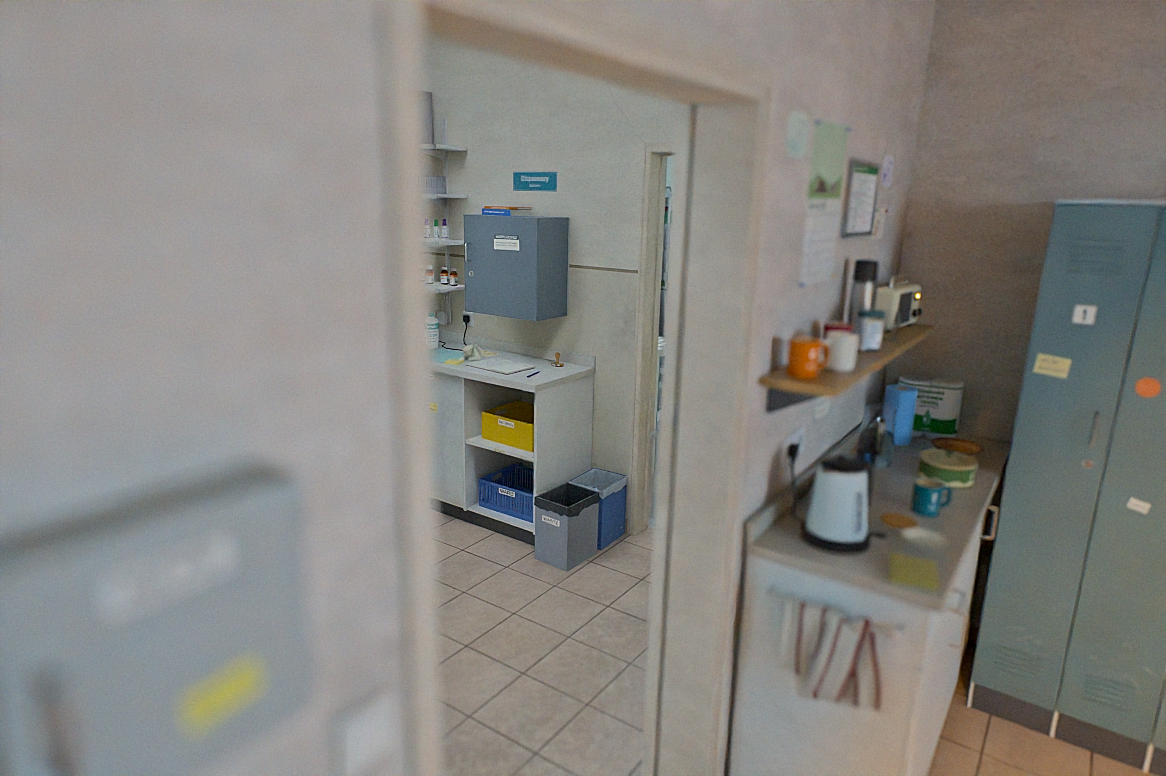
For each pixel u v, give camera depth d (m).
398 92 0.815
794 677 1.946
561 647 3.028
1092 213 2.240
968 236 2.868
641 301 3.735
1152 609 2.348
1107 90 2.554
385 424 0.892
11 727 0.550
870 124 2.357
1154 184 2.531
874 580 1.808
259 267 0.727
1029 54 2.656
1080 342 2.318
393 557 0.939
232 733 0.703
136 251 0.634
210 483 0.692
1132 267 2.212
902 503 2.276
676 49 1.285
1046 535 2.474
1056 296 2.330
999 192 2.784
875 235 2.629
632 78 1.366
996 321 2.869
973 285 2.890
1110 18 2.516
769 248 1.824
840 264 2.341
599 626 3.183
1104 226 2.230
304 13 0.724
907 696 1.819
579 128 3.763
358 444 0.863
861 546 1.938
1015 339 2.845
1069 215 2.273
